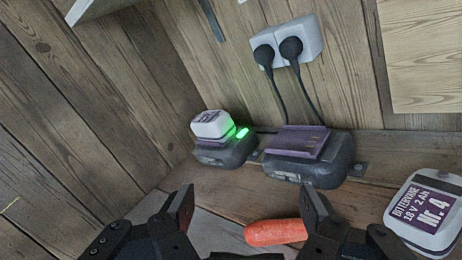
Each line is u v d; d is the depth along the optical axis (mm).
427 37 358
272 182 515
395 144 459
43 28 536
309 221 139
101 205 626
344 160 436
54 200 557
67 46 568
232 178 585
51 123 550
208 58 704
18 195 513
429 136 441
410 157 421
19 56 509
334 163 422
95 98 611
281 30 454
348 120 550
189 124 811
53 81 551
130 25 668
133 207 685
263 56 485
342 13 425
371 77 462
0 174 493
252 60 611
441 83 382
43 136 540
